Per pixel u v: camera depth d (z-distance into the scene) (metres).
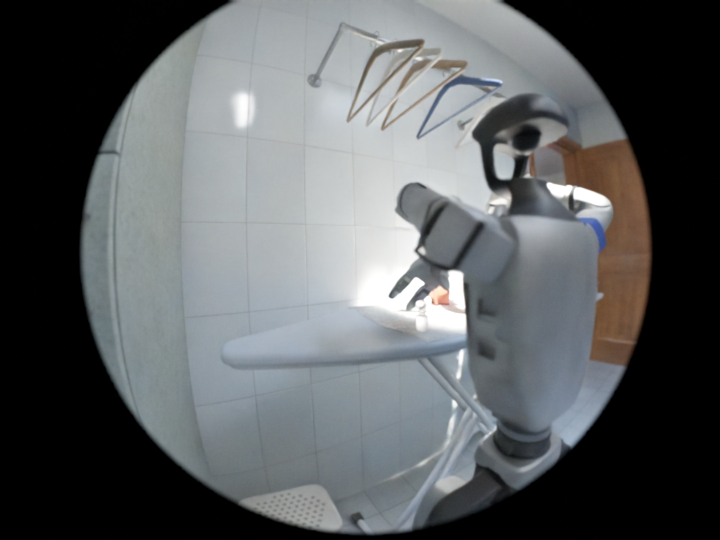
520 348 0.274
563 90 1.941
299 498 0.735
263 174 0.837
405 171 1.122
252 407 0.796
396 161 1.100
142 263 0.397
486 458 0.341
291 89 0.885
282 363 0.454
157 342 0.447
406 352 0.475
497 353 0.303
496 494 0.300
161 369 0.449
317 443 0.897
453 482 0.345
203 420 0.720
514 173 0.412
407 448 1.098
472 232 0.268
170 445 0.390
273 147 0.854
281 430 0.837
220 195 0.773
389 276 1.068
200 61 0.732
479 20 1.318
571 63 1.541
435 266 0.292
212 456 0.719
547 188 0.329
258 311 0.820
